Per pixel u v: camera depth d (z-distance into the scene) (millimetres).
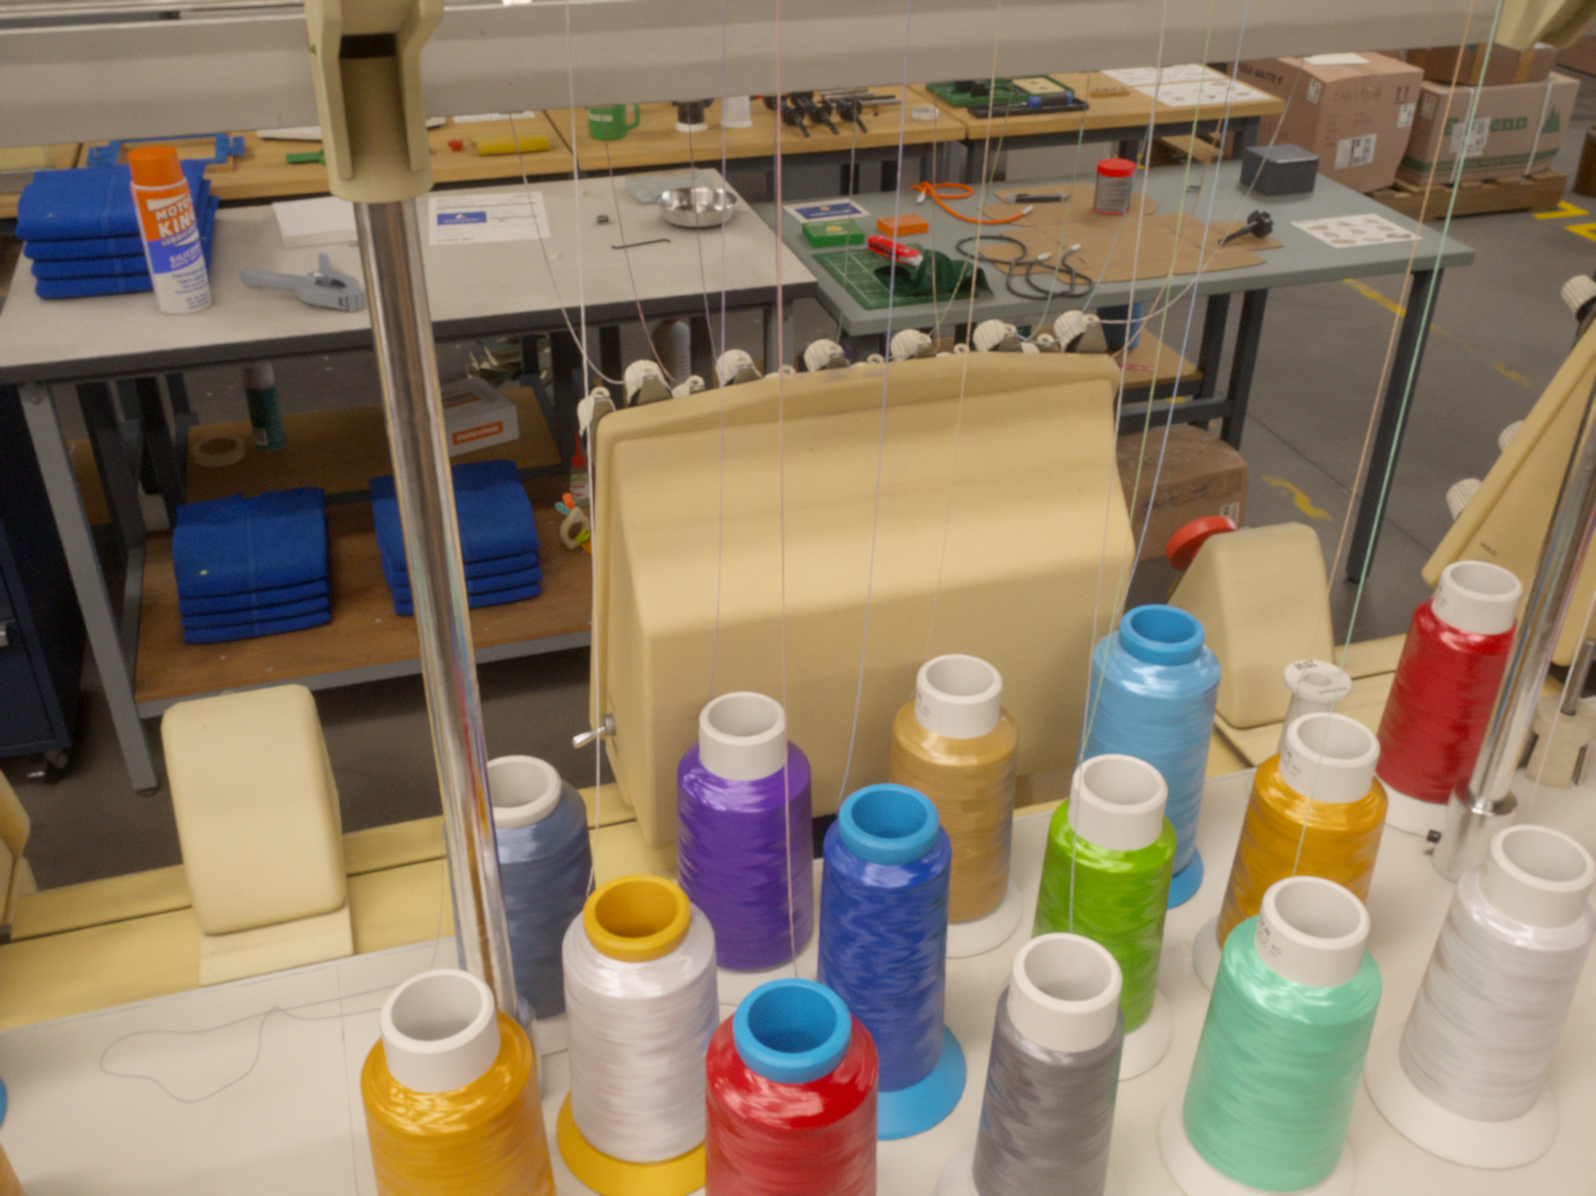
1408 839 706
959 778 599
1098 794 570
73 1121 565
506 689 3057
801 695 657
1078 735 729
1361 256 2955
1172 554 831
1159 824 548
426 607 451
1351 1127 568
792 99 3365
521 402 3684
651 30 483
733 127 3248
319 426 3563
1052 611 673
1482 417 4177
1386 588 3414
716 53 493
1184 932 653
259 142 3126
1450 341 4633
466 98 476
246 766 642
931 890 518
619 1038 505
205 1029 603
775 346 2677
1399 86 5257
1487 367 4468
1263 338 4640
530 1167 478
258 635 2796
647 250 2712
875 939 523
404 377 412
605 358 3346
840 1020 443
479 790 492
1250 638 770
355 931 679
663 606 614
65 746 2678
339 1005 614
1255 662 771
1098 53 533
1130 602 3354
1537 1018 527
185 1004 614
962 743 598
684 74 493
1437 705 683
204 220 2641
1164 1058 595
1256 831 588
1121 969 566
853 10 499
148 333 2370
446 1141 450
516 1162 470
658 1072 514
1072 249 2940
